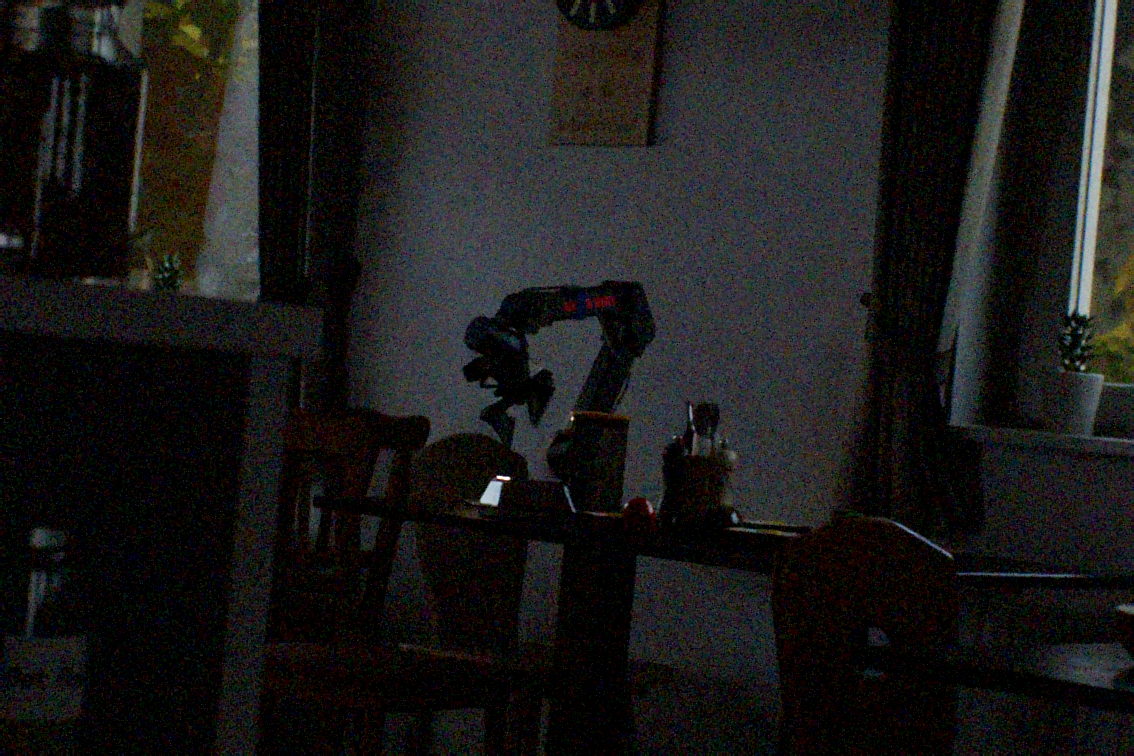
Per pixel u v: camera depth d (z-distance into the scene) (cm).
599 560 515.9
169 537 227.8
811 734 337.3
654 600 602.4
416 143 660.9
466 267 647.1
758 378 586.8
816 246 578.6
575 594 519.3
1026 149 561.9
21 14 220.6
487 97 645.9
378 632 634.3
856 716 342.9
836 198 575.8
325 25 667.7
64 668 216.0
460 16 653.5
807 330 578.8
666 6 610.4
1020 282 560.9
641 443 607.6
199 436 226.0
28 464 241.1
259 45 680.8
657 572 602.3
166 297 213.7
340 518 559.4
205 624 224.1
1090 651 325.3
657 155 609.6
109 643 232.2
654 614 602.2
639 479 607.4
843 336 572.4
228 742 223.1
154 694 227.9
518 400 509.8
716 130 598.7
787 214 584.2
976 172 540.3
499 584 582.6
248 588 223.6
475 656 553.3
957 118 544.0
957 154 541.9
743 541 473.7
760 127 590.5
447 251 651.6
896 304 554.6
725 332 593.6
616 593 519.0
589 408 525.6
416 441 631.8
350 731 663.9
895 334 554.8
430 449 572.5
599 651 516.8
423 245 657.2
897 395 552.4
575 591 519.3
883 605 348.5
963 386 555.6
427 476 571.1
